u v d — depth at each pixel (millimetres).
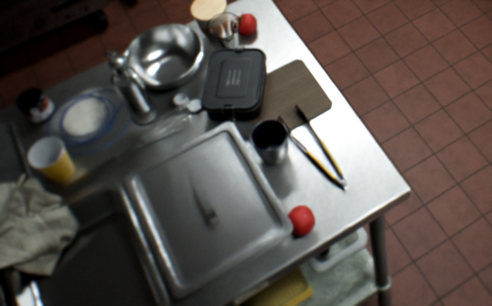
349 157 1555
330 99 1656
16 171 1568
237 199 1432
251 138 1490
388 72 2827
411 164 2544
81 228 1468
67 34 3044
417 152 2576
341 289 2006
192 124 1632
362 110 2710
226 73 1644
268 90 1681
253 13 1858
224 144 1520
